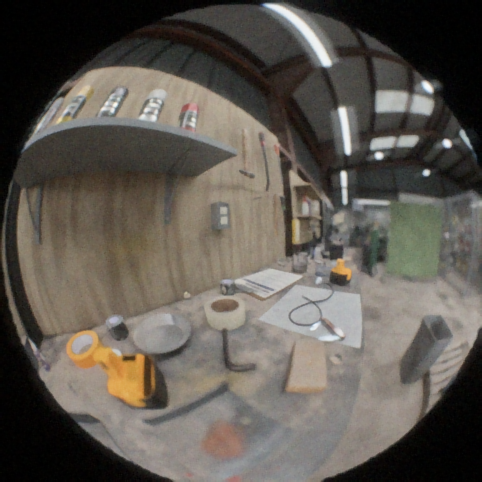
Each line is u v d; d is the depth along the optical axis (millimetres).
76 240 163
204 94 373
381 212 4729
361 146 3380
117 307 263
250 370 183
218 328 304
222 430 57
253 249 776
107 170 205
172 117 315
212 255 563
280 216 1009
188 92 309
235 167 618
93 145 92
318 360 160
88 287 191
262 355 220
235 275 678
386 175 4008
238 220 668
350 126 2457
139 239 332
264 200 832
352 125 2352
